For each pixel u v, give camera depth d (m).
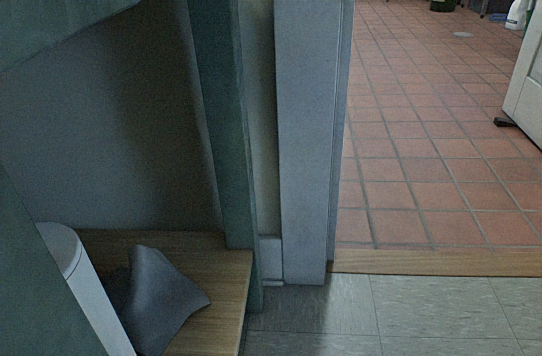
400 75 2.179
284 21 0.585
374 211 1.186
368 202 1.225
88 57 0.665
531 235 1.064
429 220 1.140
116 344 0.462
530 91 1.494
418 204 1.205
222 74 0.551
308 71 0.629
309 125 0.688
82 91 0.705
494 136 1.545
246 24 0.611
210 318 0.637
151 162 0.790
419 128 1.631
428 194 1.246
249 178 0.677
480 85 2.007
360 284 0.952
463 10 3.616
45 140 0.779
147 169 0.802
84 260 0.401
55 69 0.683
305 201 0.795
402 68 2.277
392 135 1.591
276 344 0.827
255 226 0.769
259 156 0.760
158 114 0.722
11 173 0.840
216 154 0.635
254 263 0.791
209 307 0.655
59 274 0.152
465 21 3.232
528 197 1.207
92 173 0.821
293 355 0.805
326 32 0.590
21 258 0.130
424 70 2.231
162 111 0.717
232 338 0.604
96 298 0.419
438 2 3.525
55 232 0.414
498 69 2.206
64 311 0.155
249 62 0.648
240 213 0.711
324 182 0.761
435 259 1.005
